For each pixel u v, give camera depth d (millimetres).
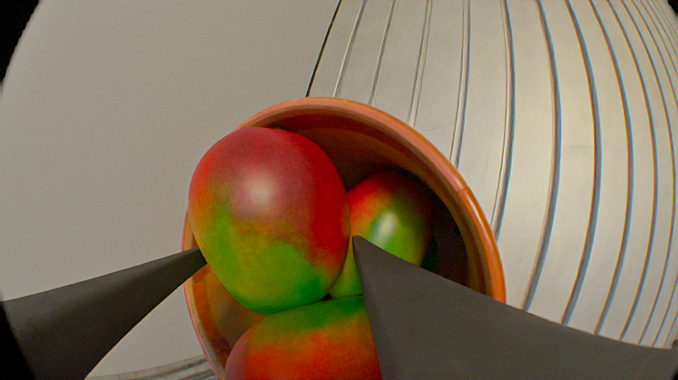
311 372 58
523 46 198
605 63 142
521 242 190
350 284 115
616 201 141
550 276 171
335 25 326
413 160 82
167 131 172
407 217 117
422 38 263
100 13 66
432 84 247
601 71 147
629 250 124
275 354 61
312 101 85
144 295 53
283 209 75
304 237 79
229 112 228
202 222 75
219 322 126
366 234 116
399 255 115
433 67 248
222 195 72
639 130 121
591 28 146
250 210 73
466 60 242
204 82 192
